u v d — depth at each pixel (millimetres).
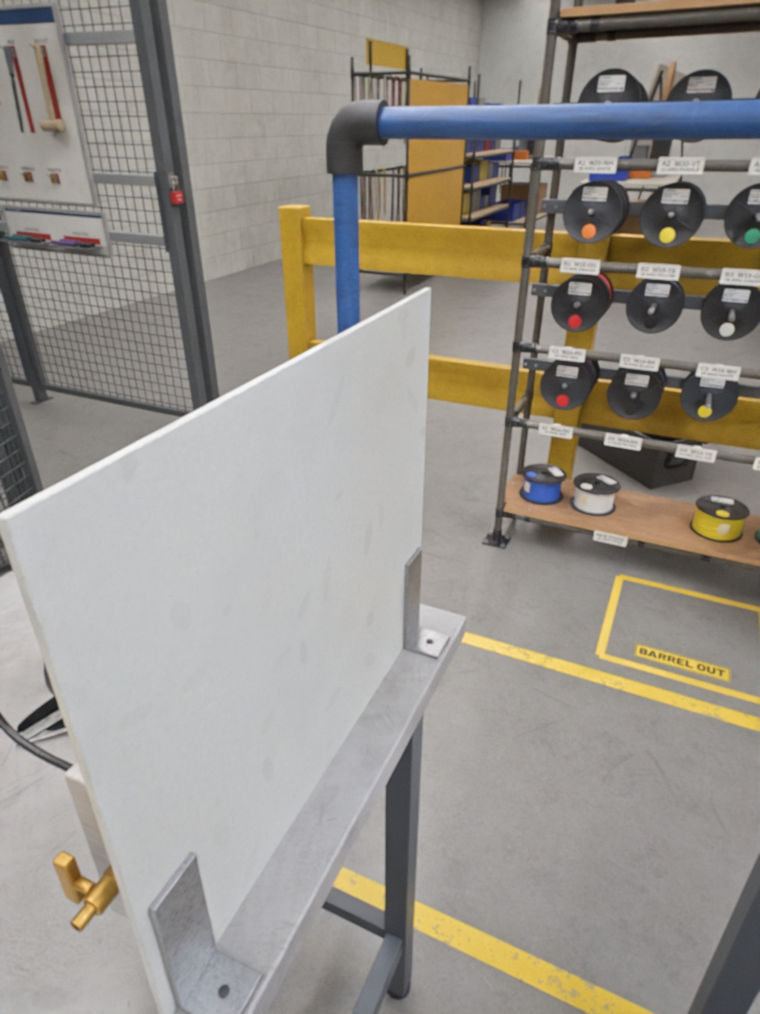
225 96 6392
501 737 1741
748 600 2238
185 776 416
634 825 1527
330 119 8102
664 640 2065
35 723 683
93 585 310
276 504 445
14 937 511
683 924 1344
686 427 2543
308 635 536
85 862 561
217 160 6470
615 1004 1224
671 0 1618
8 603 860
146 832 391
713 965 797
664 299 2057
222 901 499
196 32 5907
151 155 5727
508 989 1244
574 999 1230
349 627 614
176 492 349
